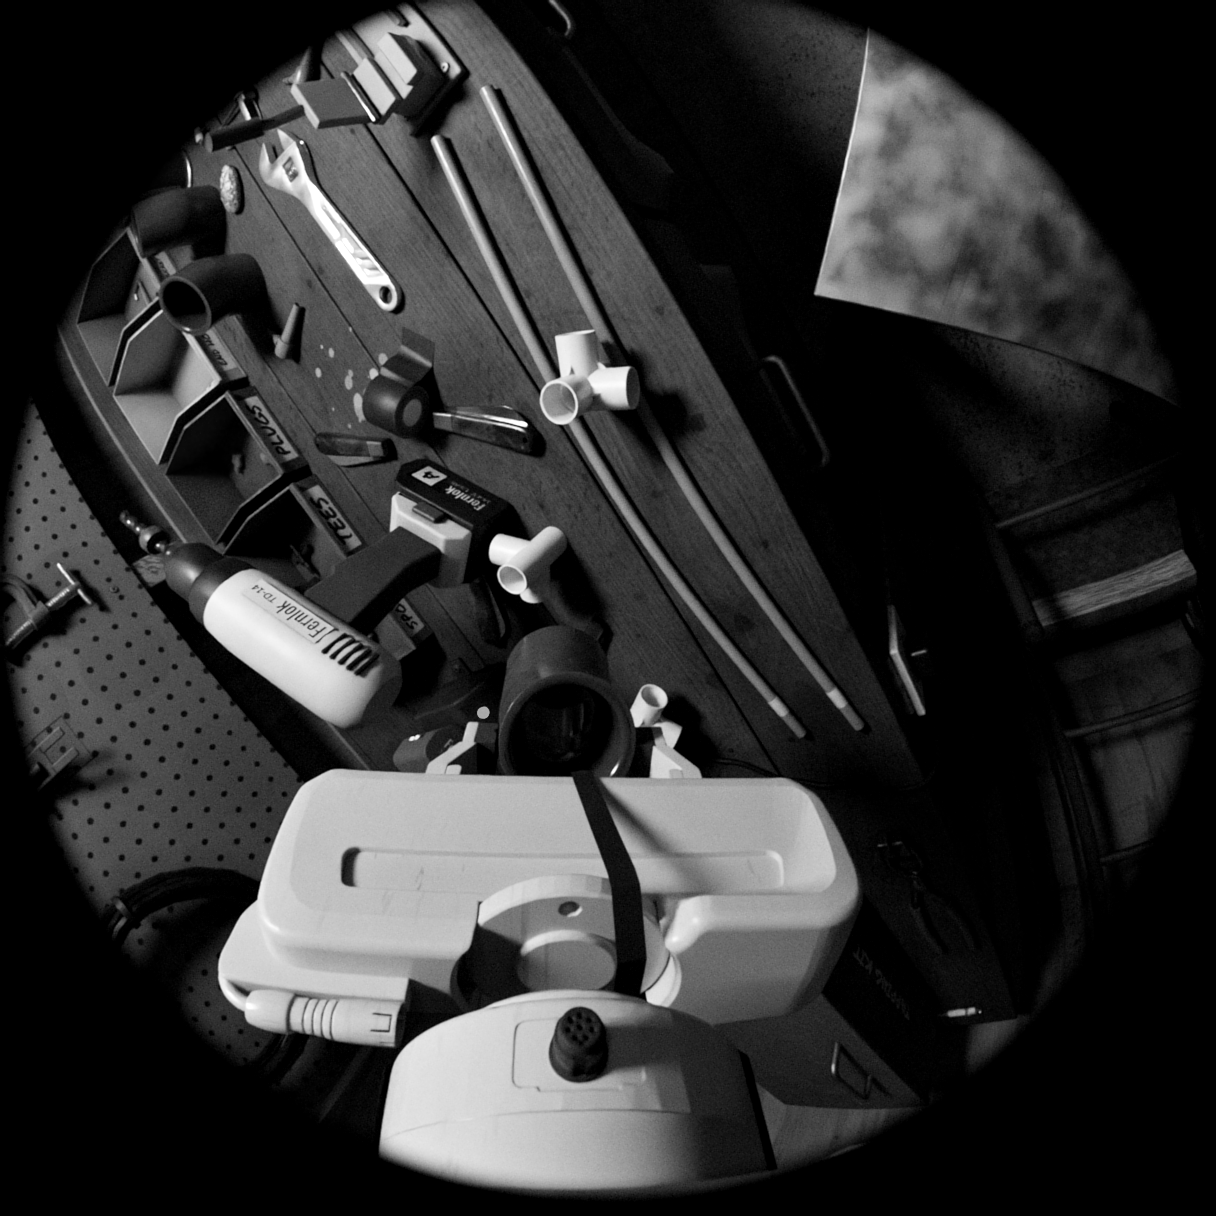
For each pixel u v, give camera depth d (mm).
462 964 150
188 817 536
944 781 1213
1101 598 881
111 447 657
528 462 488
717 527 436
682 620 510
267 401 585
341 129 392
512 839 172
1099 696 1114
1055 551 932
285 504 634
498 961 149
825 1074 553
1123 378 334
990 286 347
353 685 332
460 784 194
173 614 668
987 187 316
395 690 368
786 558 436
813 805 193
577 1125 79
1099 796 932
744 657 494
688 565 476
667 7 881
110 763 492
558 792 194
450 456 520
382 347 487
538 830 177
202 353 533
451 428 485
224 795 573
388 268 443
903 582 1102
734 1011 154
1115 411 912
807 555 427
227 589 349
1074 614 897
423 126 370
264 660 337
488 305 427
